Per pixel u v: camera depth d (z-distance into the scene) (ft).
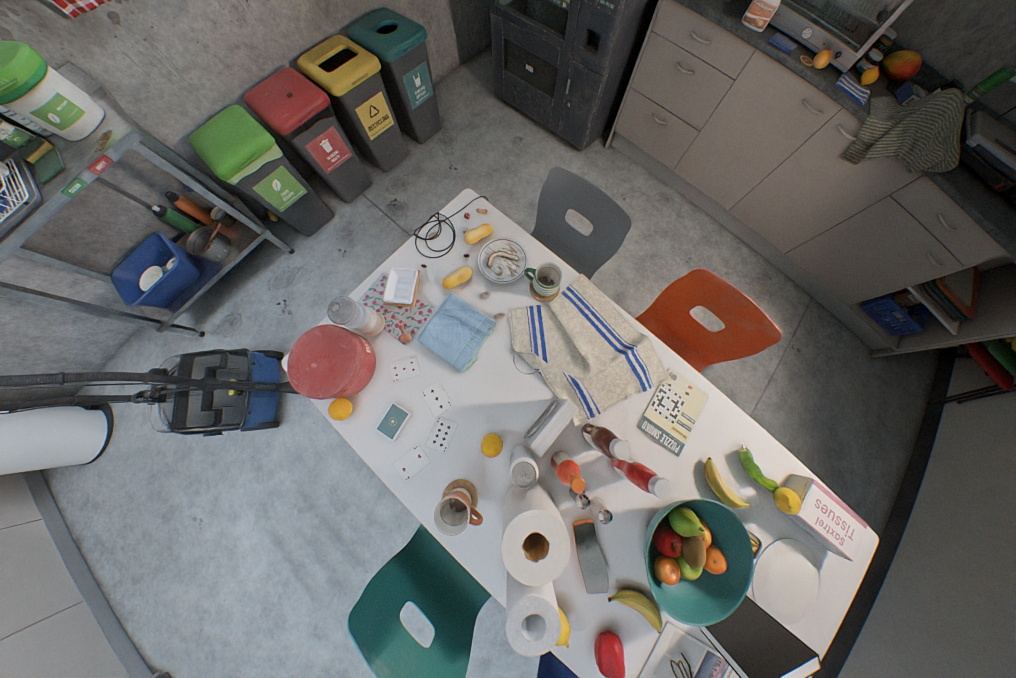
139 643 3.730
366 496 4.426
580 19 3.963
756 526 2.245
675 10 3.563
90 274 3.823
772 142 3.959
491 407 2.488
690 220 5.805
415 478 2.334
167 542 4.152
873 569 4.013
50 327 3.867
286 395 4.808
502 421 2.459
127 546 4.102
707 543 2.009
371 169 6.040
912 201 3.107
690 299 3.009
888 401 4.862
